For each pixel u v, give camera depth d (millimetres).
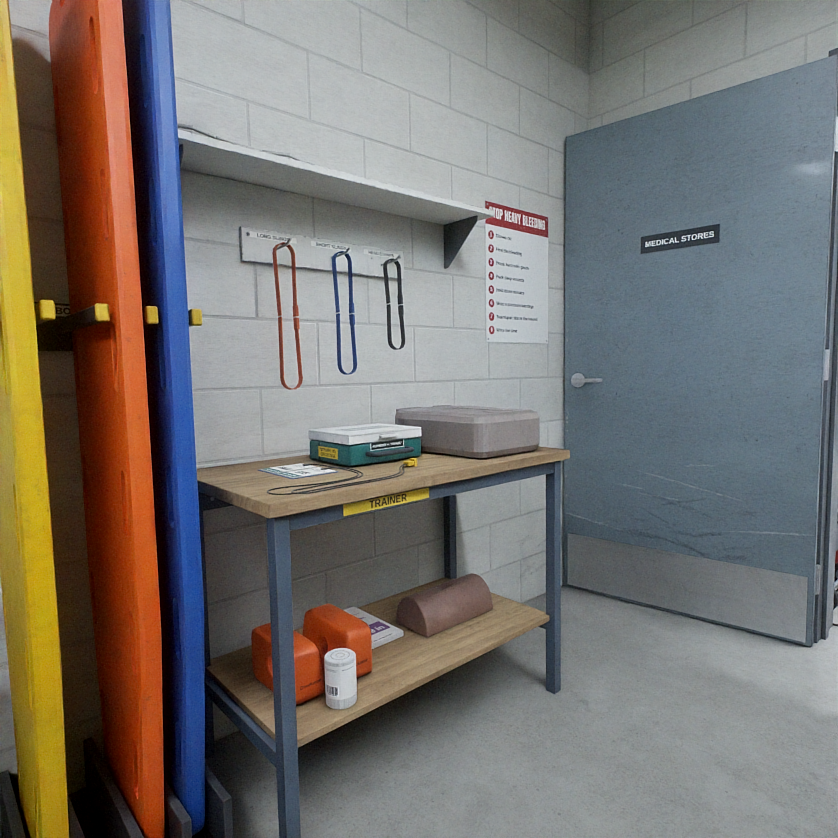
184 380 1136
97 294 1150
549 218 2591
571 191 2610
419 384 2127
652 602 2518
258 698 1428
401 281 1938
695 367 2330
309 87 1765
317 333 1828
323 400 1856
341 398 1902
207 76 1561
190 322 1165
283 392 1760
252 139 1653
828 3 2037
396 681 1493
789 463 2147
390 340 1910
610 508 2608
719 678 1959
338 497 1252
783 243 2106
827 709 1778
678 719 1737
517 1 2370
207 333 1596
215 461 1631
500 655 2138
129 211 1055
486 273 2329
